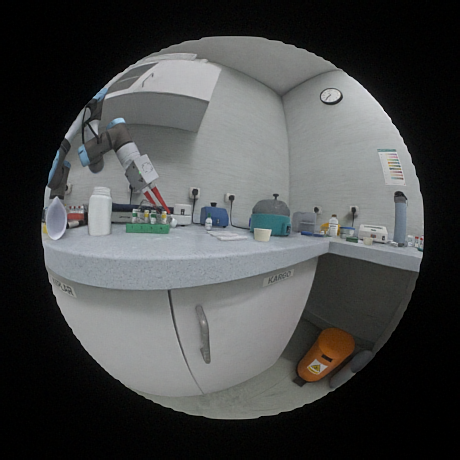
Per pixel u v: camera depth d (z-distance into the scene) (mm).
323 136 736
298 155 1032
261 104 904
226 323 179
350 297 542
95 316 67
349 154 565
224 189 818
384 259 145
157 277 96
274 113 1005
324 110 622
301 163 1011
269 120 972
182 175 669
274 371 374
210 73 350
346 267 629
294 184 1111
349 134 505
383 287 315
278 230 335
